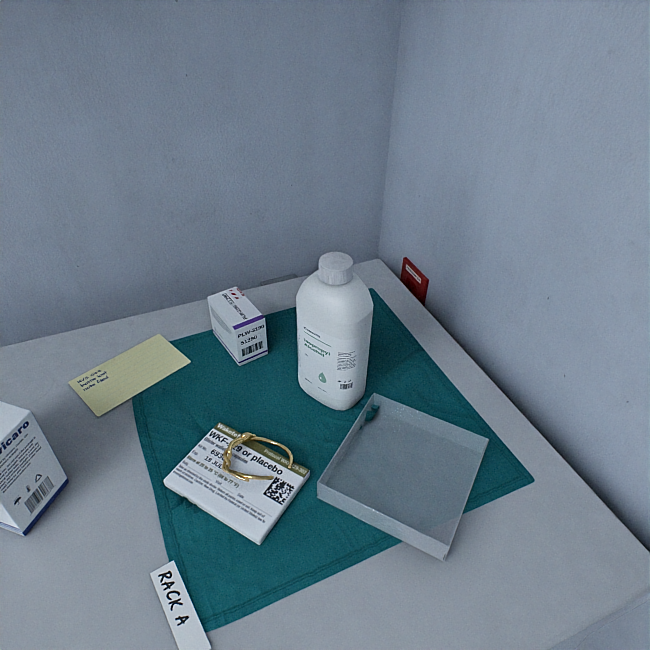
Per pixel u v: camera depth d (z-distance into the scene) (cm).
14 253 68.2
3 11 53.0
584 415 56.7
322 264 50.3
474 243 67.2
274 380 63.8
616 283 48.7
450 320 77.1
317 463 54.7
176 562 46.6
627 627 58.6
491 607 44.2
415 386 63.4
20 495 46.5
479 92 59.4
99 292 76.5
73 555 47.0
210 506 49.5
